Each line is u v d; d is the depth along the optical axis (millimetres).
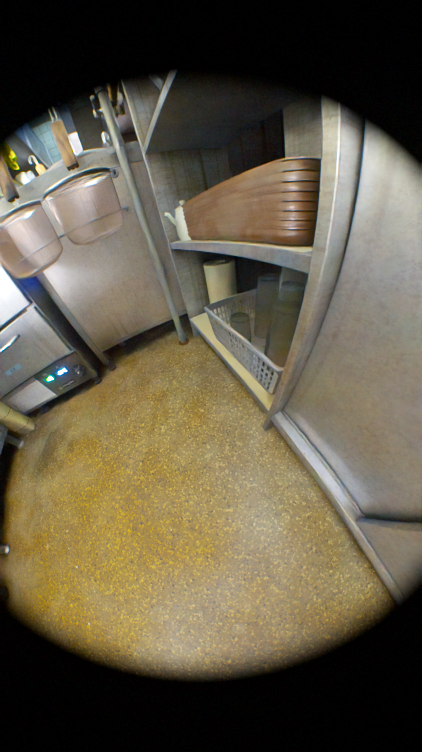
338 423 174
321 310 132
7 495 347
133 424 473
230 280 452
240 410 434
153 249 397
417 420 77
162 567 224
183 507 304
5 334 308
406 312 67
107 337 562
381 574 88
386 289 74
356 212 64
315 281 108
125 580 206
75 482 372
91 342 547
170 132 158
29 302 303
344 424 164
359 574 132
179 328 626
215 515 283
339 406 164
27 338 352
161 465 377
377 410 115
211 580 198
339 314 123
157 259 422
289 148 148
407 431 87
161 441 421
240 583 186
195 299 577
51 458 436
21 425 499
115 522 295
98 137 1042
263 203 109
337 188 53
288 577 174
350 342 123
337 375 153
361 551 159
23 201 187
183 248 340
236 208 140
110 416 511
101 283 431
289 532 229
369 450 133
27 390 464
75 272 374
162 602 174
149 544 258
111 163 221
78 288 408
